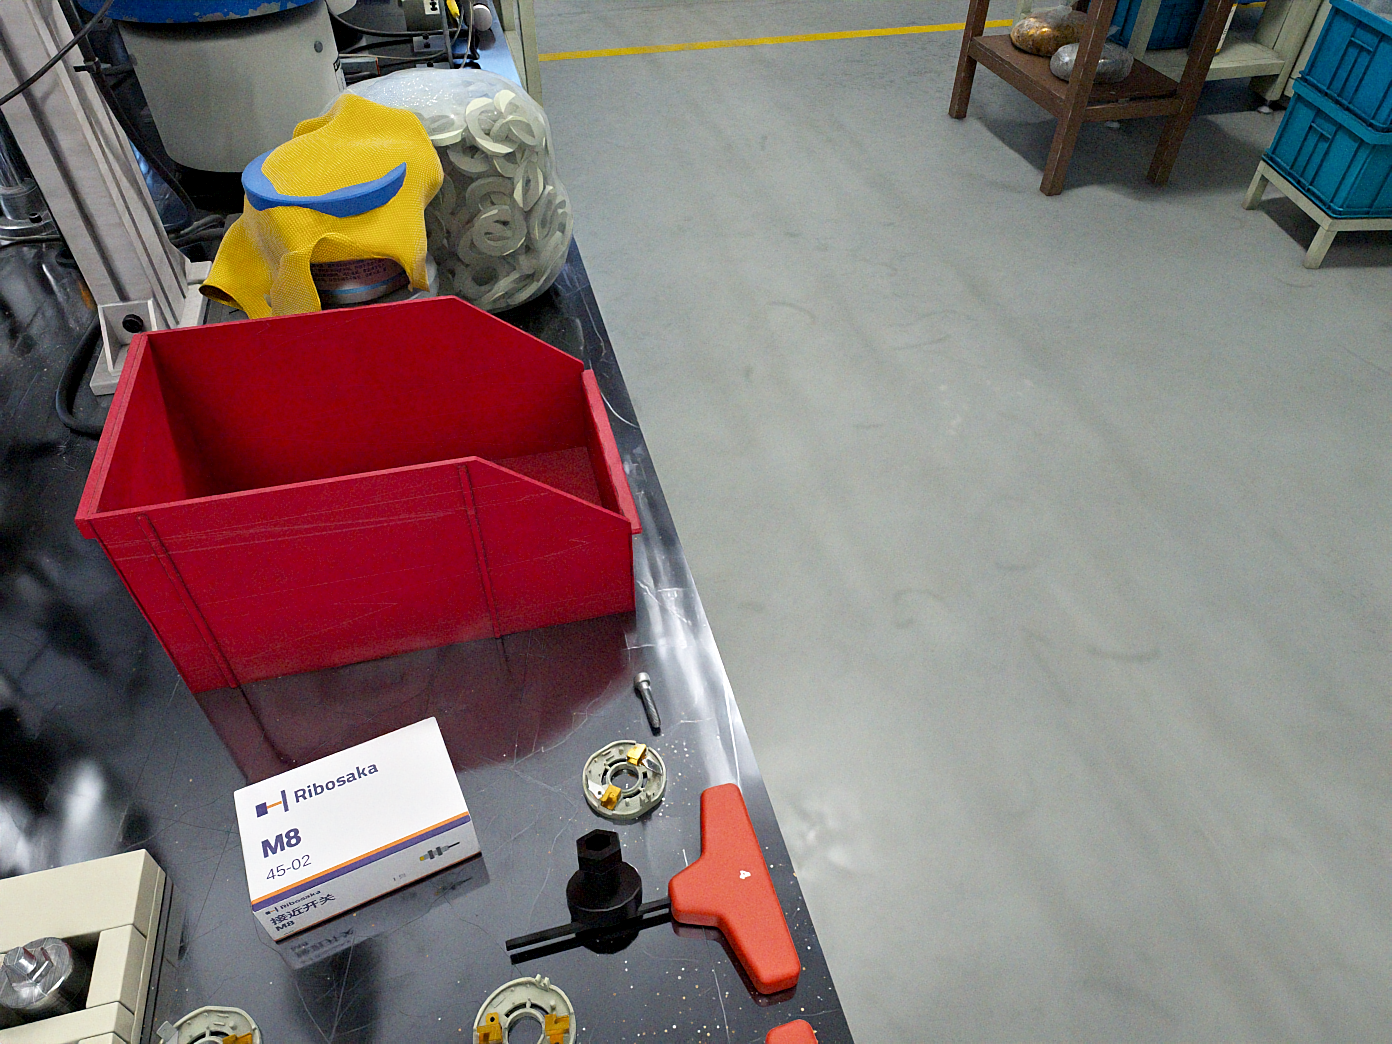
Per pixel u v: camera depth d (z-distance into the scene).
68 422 0.635
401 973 0.383
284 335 0.519
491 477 0.436
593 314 0.751
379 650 0.496
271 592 0.450
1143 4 2.820
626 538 0.486
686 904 0.390
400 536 0.446
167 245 0.719
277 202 0.525
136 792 0.442
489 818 0.434
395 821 0.400
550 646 0.507
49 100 0.576
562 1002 0.373
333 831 0.396
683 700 0.482
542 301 0.765
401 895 0.407
